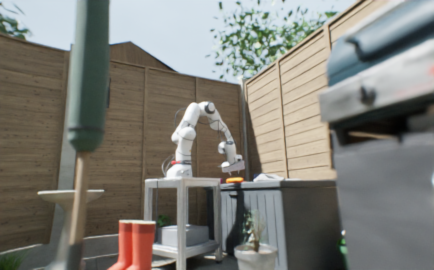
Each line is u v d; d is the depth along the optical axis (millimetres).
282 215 1517
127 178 2384
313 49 2197
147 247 1359
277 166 2509
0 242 1963
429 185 656
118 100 2484
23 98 2163
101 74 1048
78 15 1071
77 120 978
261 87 2841
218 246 1823
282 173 2438
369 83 750
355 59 856
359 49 847
